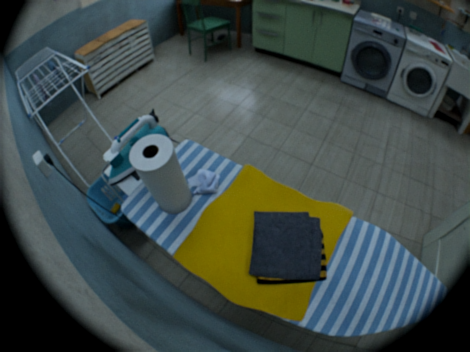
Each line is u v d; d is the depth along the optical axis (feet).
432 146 6.390
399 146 6.455
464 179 5.263
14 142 1.424
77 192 4.457
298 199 2.219
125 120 7.350
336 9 7.031
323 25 7.836
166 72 9.416
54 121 7.411
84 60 6.866
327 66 8.893
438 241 3.446
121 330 0.589
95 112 7.705
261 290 1.594
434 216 4.601
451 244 2.906
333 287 1.565
